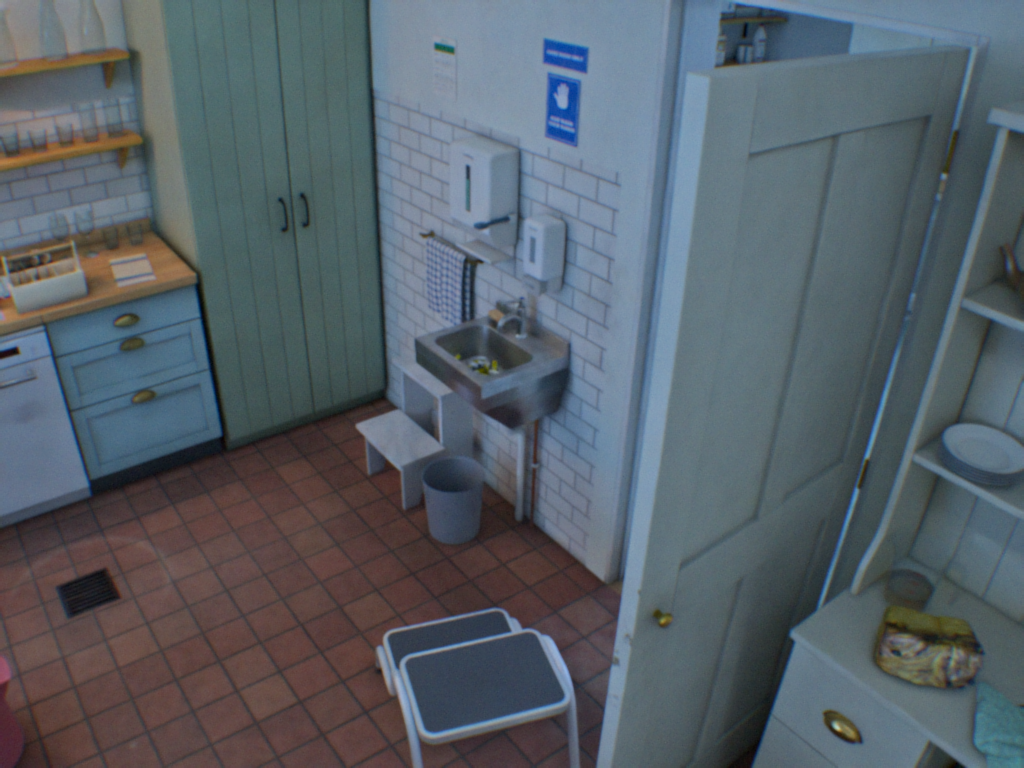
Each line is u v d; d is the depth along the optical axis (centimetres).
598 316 267.0
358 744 247.4
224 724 251.2
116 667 267.9
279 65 308.4
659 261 244.5
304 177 334.7
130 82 331.3
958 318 149.8
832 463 190.8
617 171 240.0
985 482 153.2
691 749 216.0
